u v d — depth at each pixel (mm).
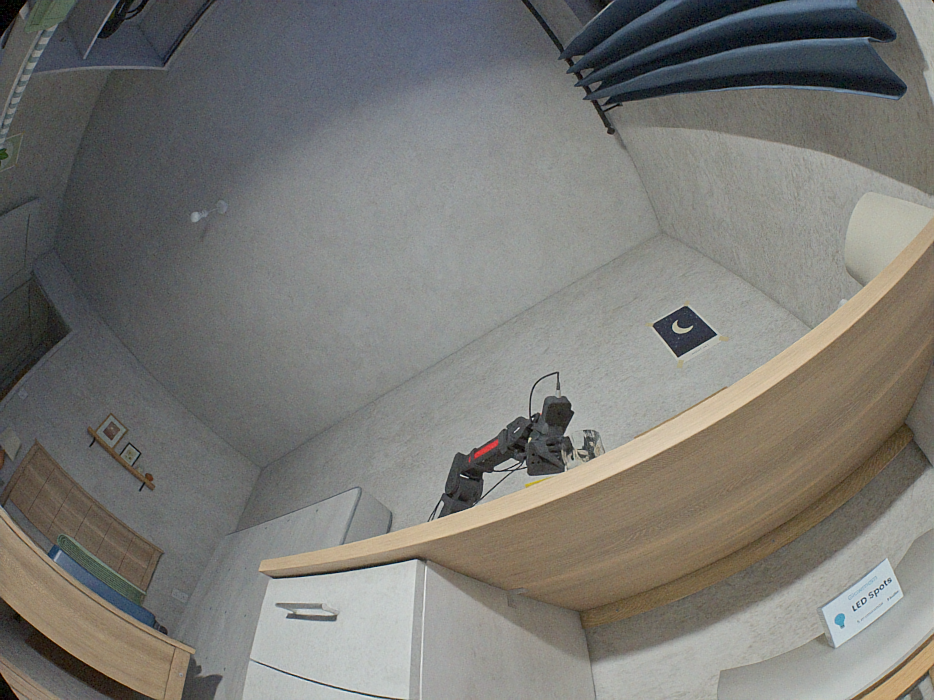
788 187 587
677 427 275
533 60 1224
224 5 778
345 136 1413
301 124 1341
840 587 314
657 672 466
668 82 662
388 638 297
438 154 1510
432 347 2190
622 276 1685
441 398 1895
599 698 483
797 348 231
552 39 1046
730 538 470
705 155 890
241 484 2684
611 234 1774
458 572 420
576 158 1529
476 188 1623
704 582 545
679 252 1519
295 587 447
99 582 418
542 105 1367
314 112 1314
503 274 1913
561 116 1399
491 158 1532
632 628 589
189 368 2221
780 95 406
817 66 207
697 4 344
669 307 1310
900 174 205
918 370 254
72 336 1473
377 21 1056
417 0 1003
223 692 575
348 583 398
